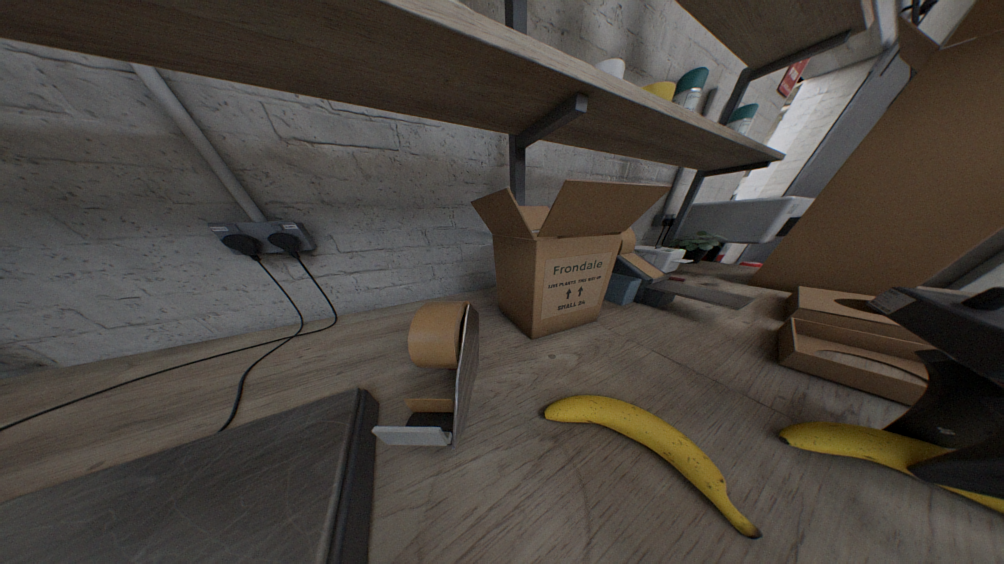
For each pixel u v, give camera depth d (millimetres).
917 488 153
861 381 233
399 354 330
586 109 298
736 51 567
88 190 285
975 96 317
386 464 179
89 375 303
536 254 260
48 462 189
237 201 342
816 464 170
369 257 493
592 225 259
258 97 311
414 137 419
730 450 182
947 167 347
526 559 127
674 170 871
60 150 263
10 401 259
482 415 222
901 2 1033
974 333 107
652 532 136
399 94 275
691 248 840
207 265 375
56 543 108
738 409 220
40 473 180
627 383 259
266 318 459
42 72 236
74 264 310
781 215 753
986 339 102
